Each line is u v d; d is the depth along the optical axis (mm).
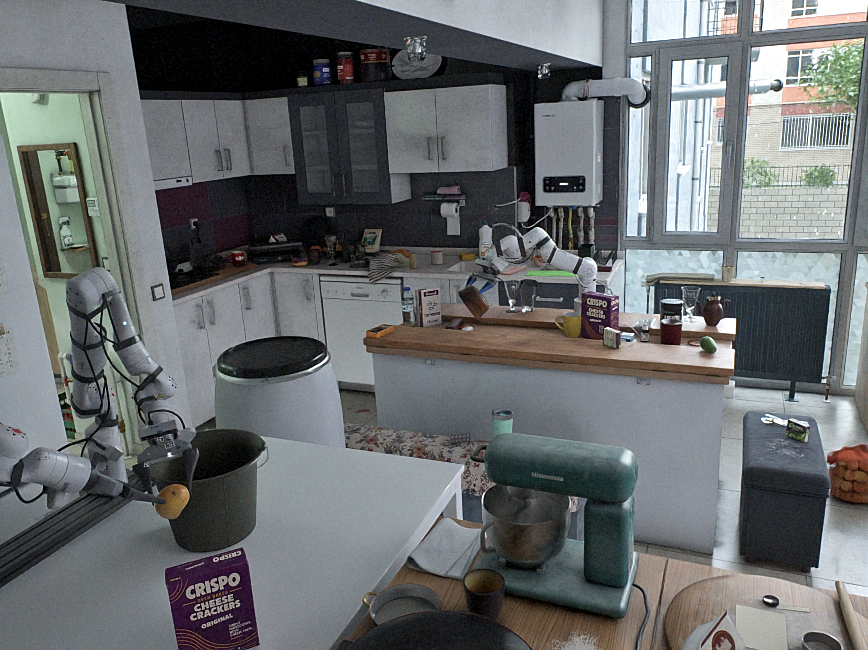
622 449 1443
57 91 3186
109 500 2064
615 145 4523
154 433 1688
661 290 4489
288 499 2093
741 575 1508
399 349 3203
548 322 3370
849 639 1314
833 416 4110
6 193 2208
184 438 1804
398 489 2114
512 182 4576
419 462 2276
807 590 1451
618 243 4682
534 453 1457
